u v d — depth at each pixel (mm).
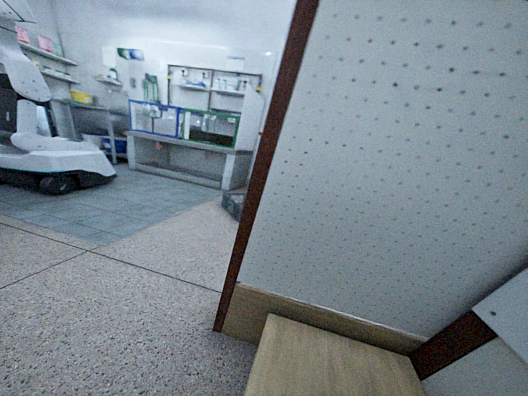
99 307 571
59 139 1422
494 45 192
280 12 1793
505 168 233
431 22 196
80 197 1295
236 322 514
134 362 454
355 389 322
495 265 295
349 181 284
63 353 448
